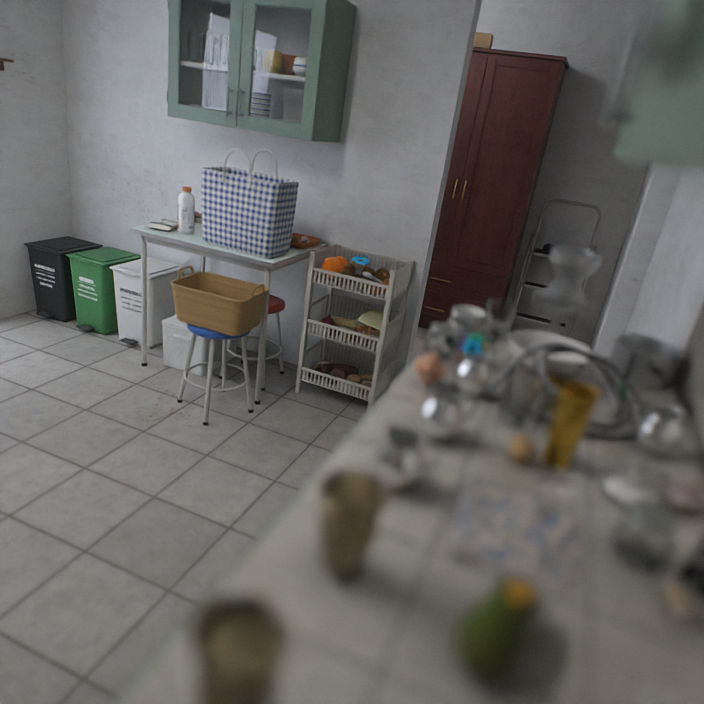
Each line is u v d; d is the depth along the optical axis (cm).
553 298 141.0
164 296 324.7
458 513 80.6
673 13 64.8
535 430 108.8
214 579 179.1
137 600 167.7
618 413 118.1
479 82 357.4
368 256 295.6
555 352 126.5
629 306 259.2
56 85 330.0
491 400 118.7
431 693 55.2
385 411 107.3
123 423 253.1
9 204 322.6
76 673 144.7
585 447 105.4
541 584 70.9
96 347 320.0
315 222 303.6
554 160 392.6
